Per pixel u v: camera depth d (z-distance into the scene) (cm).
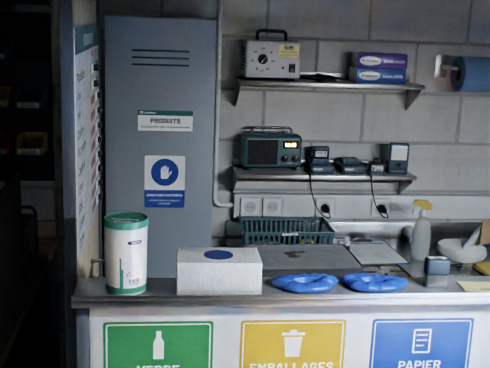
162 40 252.1
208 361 176.8
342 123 315.0
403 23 307.6
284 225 321.6
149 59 253.2
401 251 310.7
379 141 319.0
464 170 326.5
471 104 319.4
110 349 173.2
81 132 193.0
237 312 174.7
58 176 306.7
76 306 160.4
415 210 298.0
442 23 309.5
